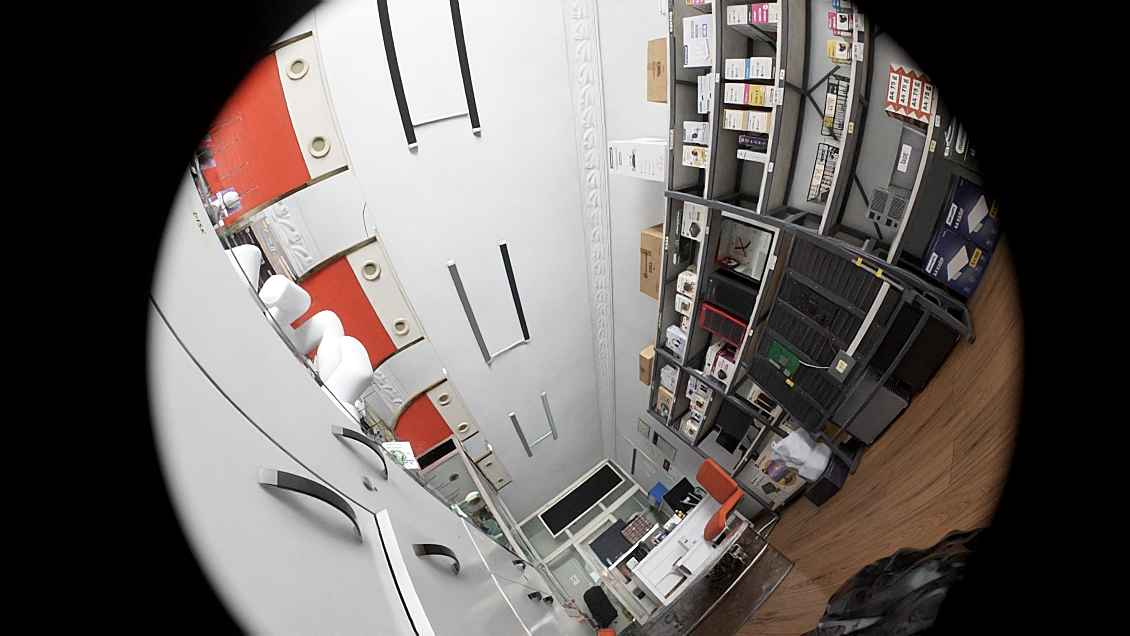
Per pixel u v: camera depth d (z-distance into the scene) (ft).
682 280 7.010
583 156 8.449
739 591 3.812
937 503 1.439
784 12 2.255
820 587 2.431
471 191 7.094
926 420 2.464
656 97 4.929
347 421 1.397
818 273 3.862
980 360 1.667
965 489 1.160
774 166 3.946
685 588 4.111
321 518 0.724
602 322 13.011
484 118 6.211
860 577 0.806
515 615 1.936
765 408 6.677
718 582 4.011
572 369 13.782
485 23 4.717
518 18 5.017
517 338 10.762
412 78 4.669
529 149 7.407
